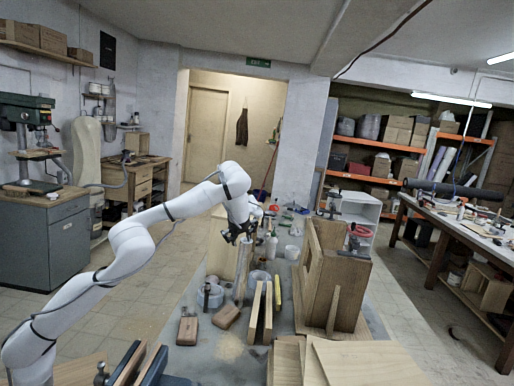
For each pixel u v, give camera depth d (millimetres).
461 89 3869
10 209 2018
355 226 938
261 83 5548
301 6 2041
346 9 1697
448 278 2951
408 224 4098
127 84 3784
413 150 5041
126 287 2434
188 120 5889
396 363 781
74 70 2800
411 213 5304
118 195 3210
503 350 2070
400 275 3399
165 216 729
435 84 3878
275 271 1507
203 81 5614
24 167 2166
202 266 1448
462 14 2373
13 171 2306
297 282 1398
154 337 1953
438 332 2449
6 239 2077
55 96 2615
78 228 2355
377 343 848
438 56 3583
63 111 2742
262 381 854
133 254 659
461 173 5615
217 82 5601
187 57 4023
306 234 1418
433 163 5351
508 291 2431
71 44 2709
